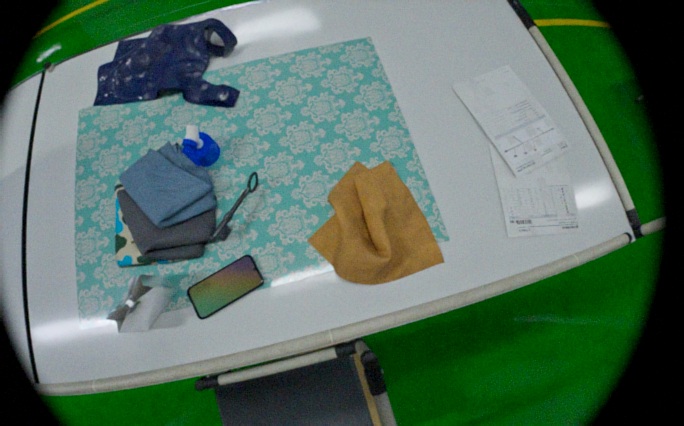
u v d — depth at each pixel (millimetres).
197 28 792
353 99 756
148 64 790
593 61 1999
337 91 763
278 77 777
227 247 652
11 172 718
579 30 2095
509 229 657
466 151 716
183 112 751
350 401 902
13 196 697
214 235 608
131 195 639
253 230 662
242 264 633
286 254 647
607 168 702
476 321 1501
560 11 2152
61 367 579
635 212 647
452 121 739
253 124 738
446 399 1397
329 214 671
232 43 783
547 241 651
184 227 625
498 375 1422
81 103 774
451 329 1492
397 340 1482
